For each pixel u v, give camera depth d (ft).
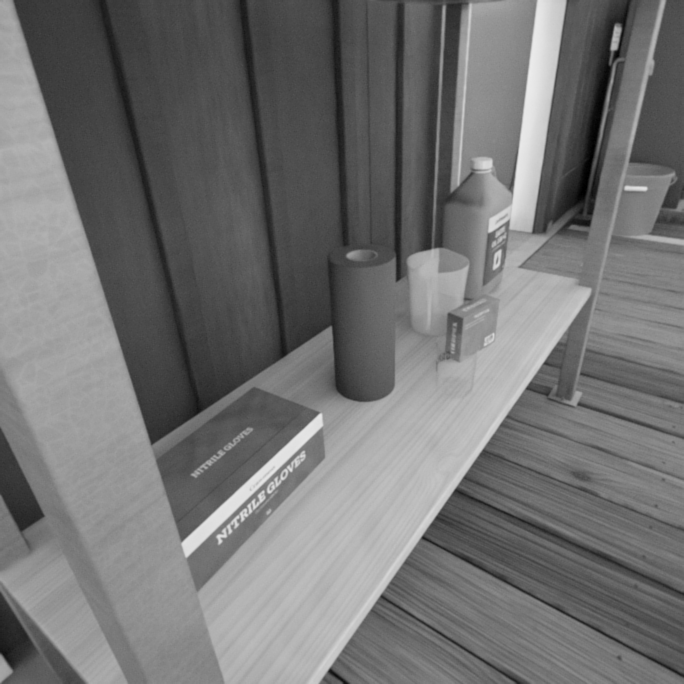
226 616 1.666
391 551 1.854
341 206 3.907
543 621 2.659
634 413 4.089
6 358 0.530
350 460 2.275
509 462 3.676
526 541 3.089
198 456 1.959
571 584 2.832
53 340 0.564
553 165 7.379
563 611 2.721
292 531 1.951
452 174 4.005
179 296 2.815
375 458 2.279
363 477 2.181
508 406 2.581
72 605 1.724
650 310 5.617
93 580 0.736
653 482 3.452
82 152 2.251
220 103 2.768
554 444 3.818
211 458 1.946
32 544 1.951
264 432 2.066
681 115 7.603
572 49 6.659
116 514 0.700
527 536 3.119
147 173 2.468
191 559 1.671
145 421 2.932
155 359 2.873
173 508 1.737
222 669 1.523
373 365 2.536
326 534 1.932
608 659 2.482
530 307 3.507
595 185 8.700
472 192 3.372
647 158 8.089
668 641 2.544
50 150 0.510
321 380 2.839
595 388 4.404
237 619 1.656
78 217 0.552
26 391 0.555
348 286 2.329
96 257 2.433
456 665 2.489
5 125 0.474
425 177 4.869
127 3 2.178
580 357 4.019
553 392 4.348
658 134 7.870
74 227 0.550
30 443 0.600
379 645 2.589
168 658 0.874
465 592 2.818
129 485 0.705
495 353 3.007
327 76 3.394
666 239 7.525
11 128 0.478
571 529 3.150
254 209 3.180
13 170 0.489
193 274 2.852
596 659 2.485
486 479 3.542
